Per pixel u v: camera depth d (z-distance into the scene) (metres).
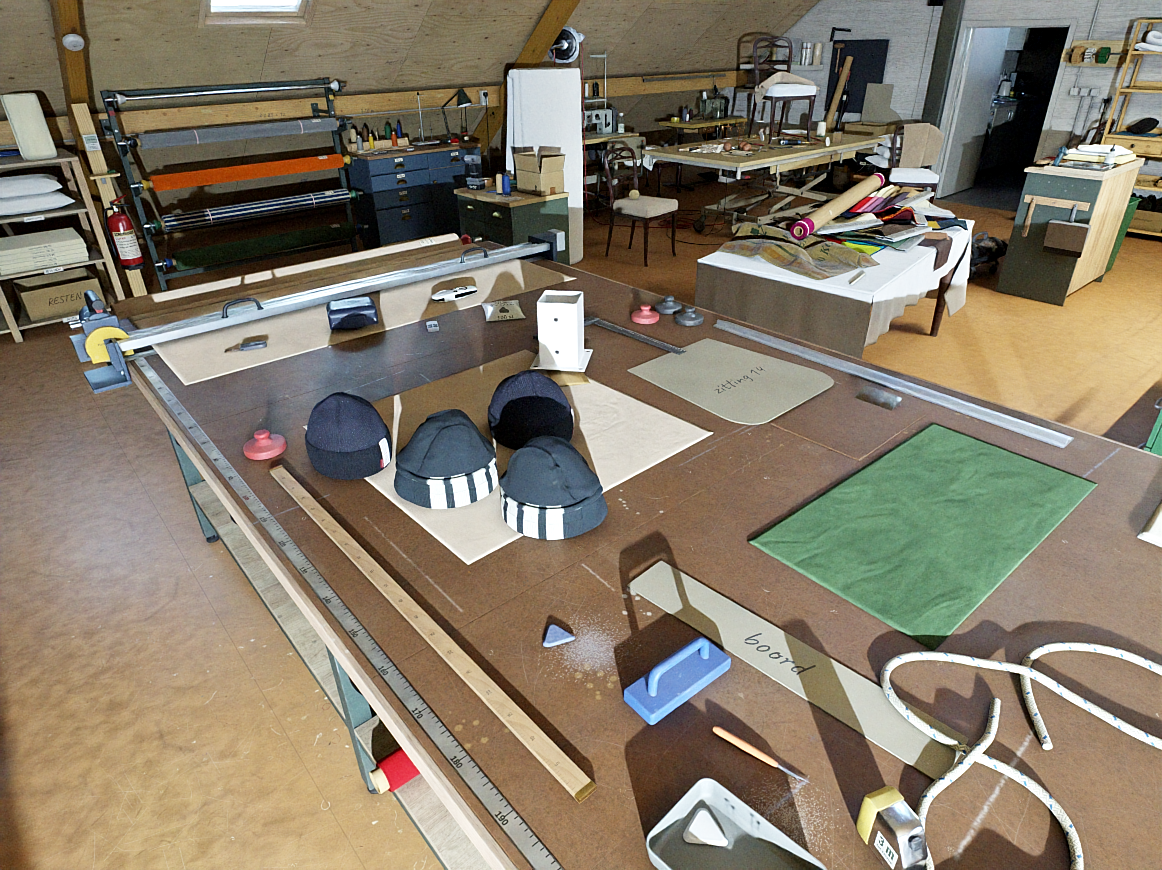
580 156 5.753
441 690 1.001
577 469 1.280
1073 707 0.955
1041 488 1.410
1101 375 3.973
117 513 2.952
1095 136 6.443
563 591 1.177
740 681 1.006
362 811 1.790
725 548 1.268
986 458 1.513
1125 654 1.021
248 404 1.805
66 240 4.709
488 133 7.165
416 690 1.002
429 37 5.973
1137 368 4.048
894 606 1.127
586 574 1.213
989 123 9.012
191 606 2.455
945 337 4.502
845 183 8.548
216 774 1.886
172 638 2.323
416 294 2.556
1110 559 1.222
